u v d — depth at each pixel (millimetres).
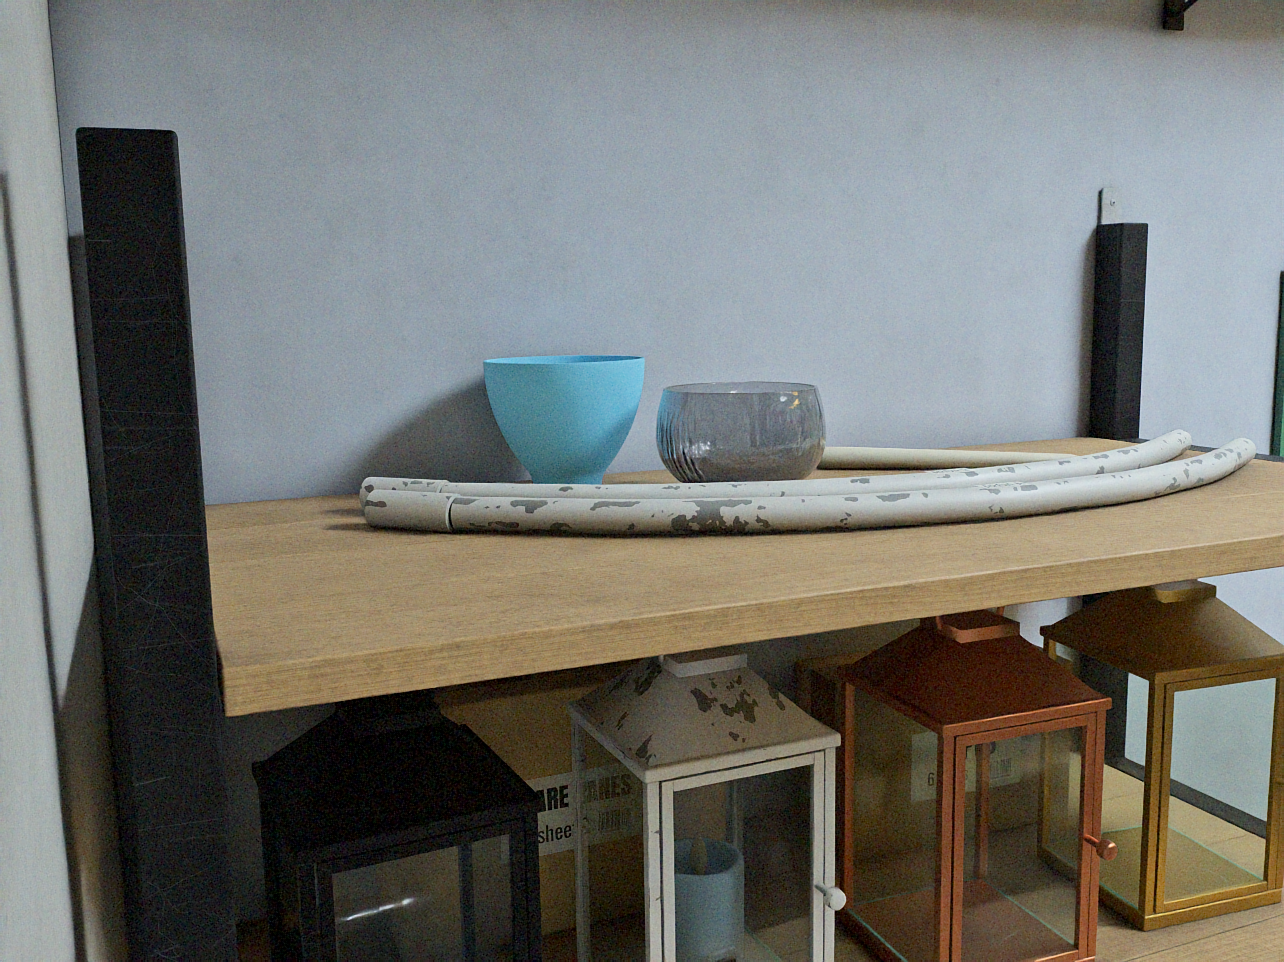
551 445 986
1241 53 1385
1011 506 859
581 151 1092
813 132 1182
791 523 825
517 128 1066
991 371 1305
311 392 1026
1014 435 1329
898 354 1255
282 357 1013
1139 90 1334
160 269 508
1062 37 1284
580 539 825
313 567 752
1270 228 1439
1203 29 1358
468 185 1056
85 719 719
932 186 1244
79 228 941
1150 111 1344
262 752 1050
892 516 835
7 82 552
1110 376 1328
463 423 1082
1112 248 1311
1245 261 1430
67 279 886
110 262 500
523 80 1063
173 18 947
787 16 1155
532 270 1089
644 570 725
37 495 539
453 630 599
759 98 1154
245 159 982
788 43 1159
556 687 1003
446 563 757
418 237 1045
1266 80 1405
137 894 1025
